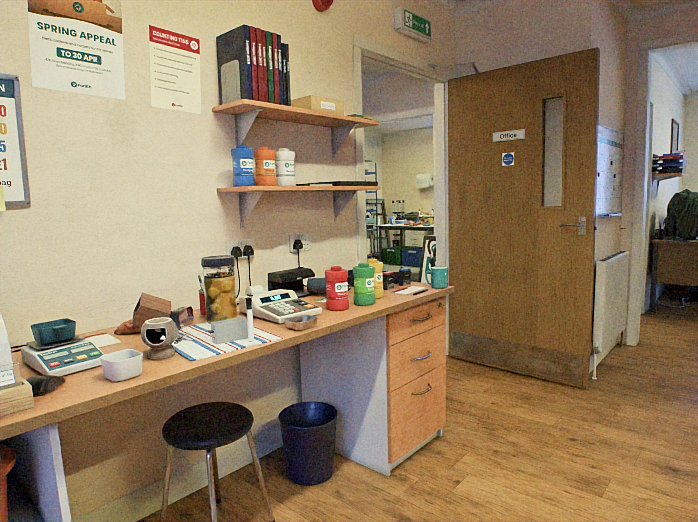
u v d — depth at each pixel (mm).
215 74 1918
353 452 2155
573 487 1898
